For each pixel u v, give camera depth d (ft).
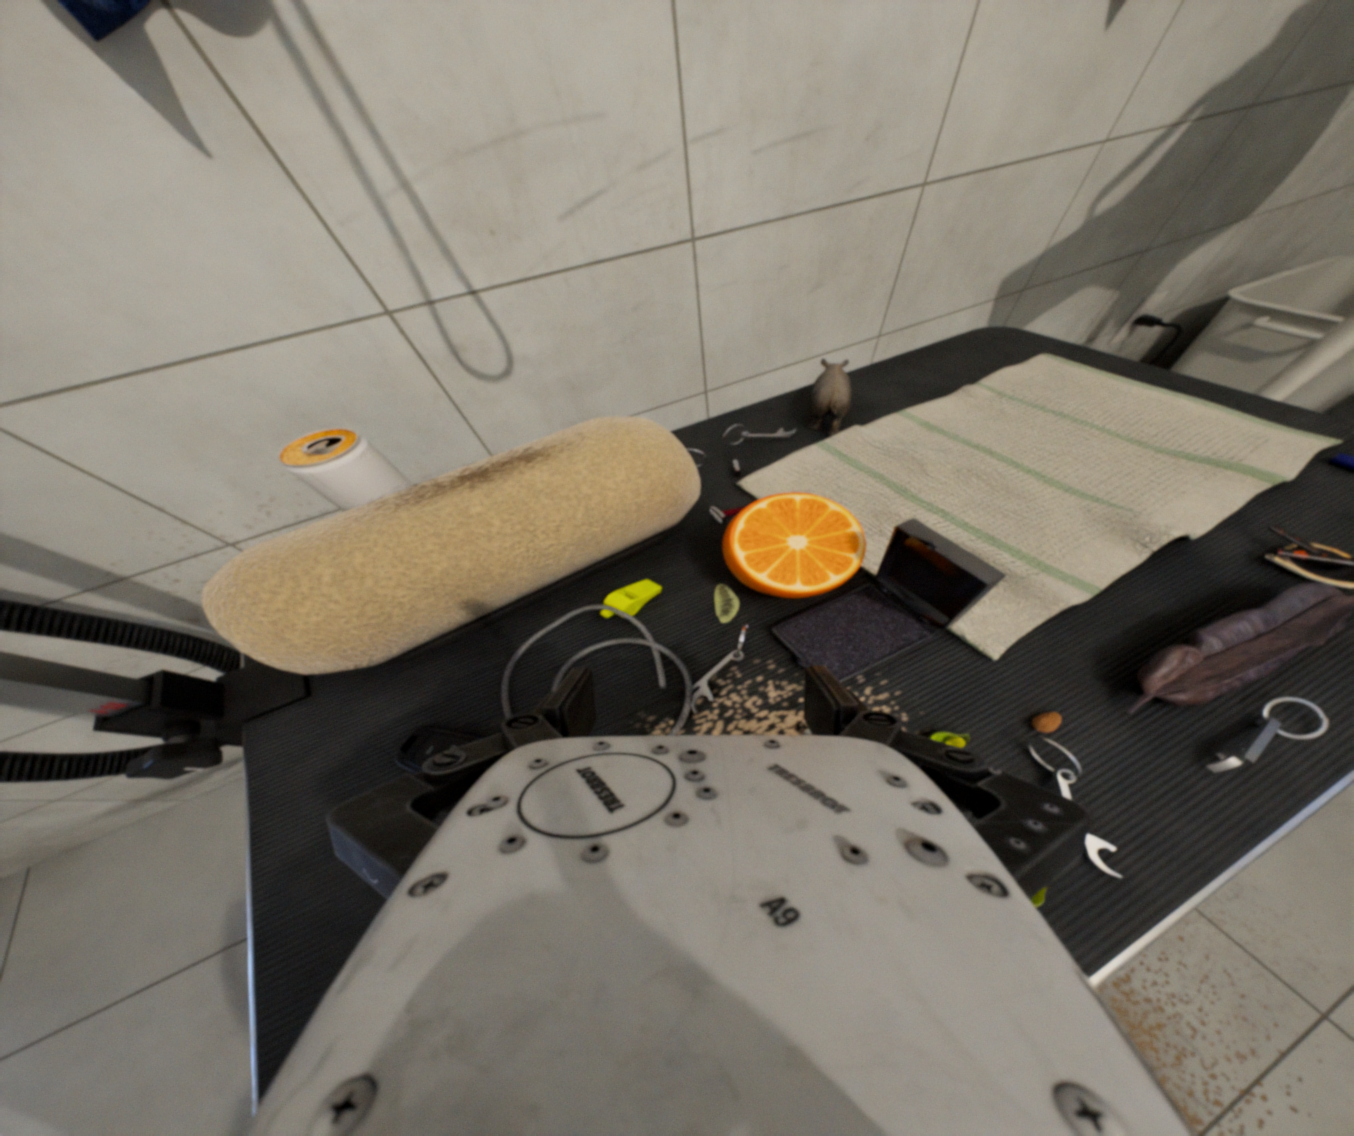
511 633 1.181
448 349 1.416
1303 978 1.933
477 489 0.962
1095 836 0.788
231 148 0.930
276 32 0.847
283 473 1.499
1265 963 1.972
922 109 1.461
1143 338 3.570
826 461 1.505
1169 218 2.485
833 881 0.214
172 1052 2.098
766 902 0.201
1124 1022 1.896
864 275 1.890
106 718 0.953
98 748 2.146
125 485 1.328
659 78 1.129
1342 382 2.937
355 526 0.910
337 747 1.019
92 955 2.370
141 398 1.186
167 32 0.800
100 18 0.746
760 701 1.000
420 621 0.965
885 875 0.219
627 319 1.593
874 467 1.468
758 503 1.044
